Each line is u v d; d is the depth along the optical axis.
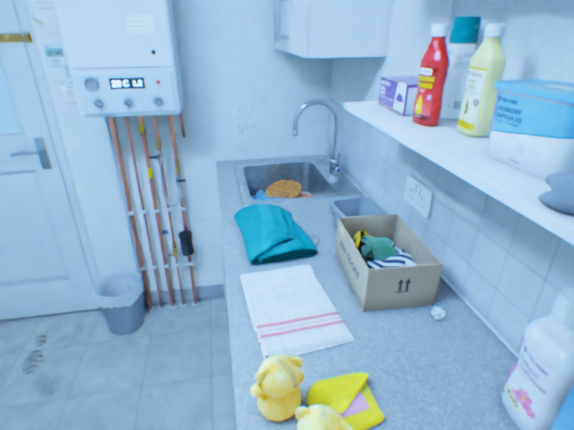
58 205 1.944
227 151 1.981
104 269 2.154
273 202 1.502
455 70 0.816
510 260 0.800
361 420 0.665
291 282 1.026
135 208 2.018
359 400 0.697
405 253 0.949
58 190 1.910
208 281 2.321
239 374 0.764
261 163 1.935
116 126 1.826
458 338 0.849
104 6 1.362
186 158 1.958
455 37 0.795
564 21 0.643
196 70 1.781
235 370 0.773
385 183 1.369
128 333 2.082
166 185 1.945
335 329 0.865
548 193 0.441
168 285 2.203
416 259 1.022
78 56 1.416
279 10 1.386
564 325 0.564
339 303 0.958
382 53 1.286
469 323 0.892
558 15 0.653
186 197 2.053
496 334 0.857
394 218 1.134
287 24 1.442
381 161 1.386
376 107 1.000
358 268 0.940
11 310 2.162
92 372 1.856
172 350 1.980
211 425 1.606
